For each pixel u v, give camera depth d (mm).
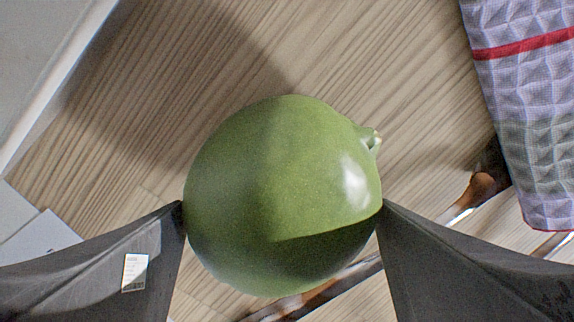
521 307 60
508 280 65
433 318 94
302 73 152
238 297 195
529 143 142
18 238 183
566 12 125
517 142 144
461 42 146
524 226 176
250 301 195
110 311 83
